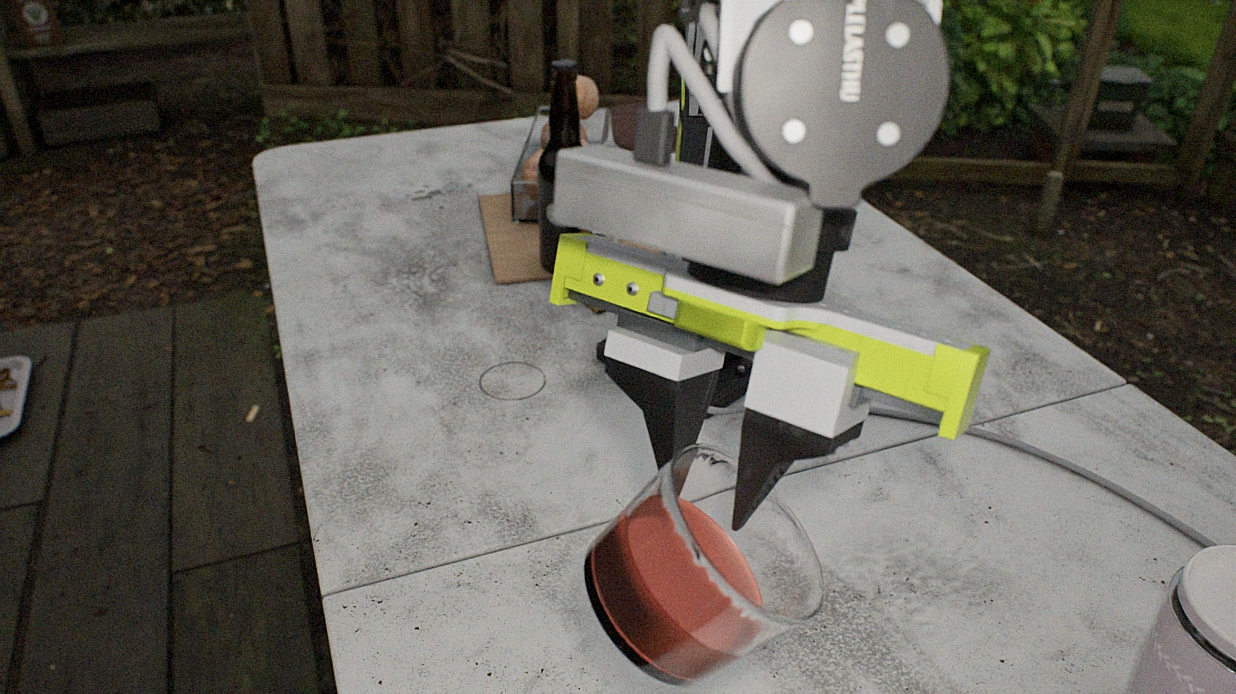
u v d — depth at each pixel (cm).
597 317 96.8
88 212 290.0
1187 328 239.9
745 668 59.9
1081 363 90.7
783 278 28.0
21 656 148.5
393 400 84.0
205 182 311.6
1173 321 243.1
